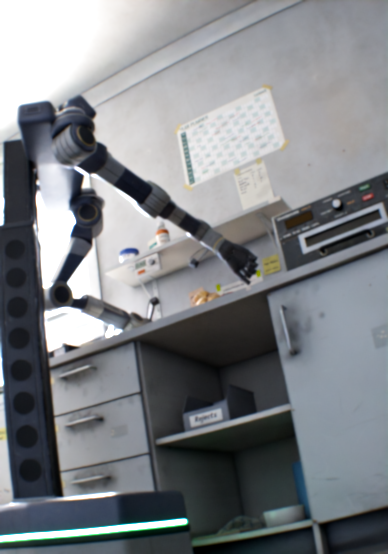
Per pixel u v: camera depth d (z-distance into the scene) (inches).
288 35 107.22
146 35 115.06
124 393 72.85
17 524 48.43
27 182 69.92
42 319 65.49
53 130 64.84
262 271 95.96
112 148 121.34
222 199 103.90
